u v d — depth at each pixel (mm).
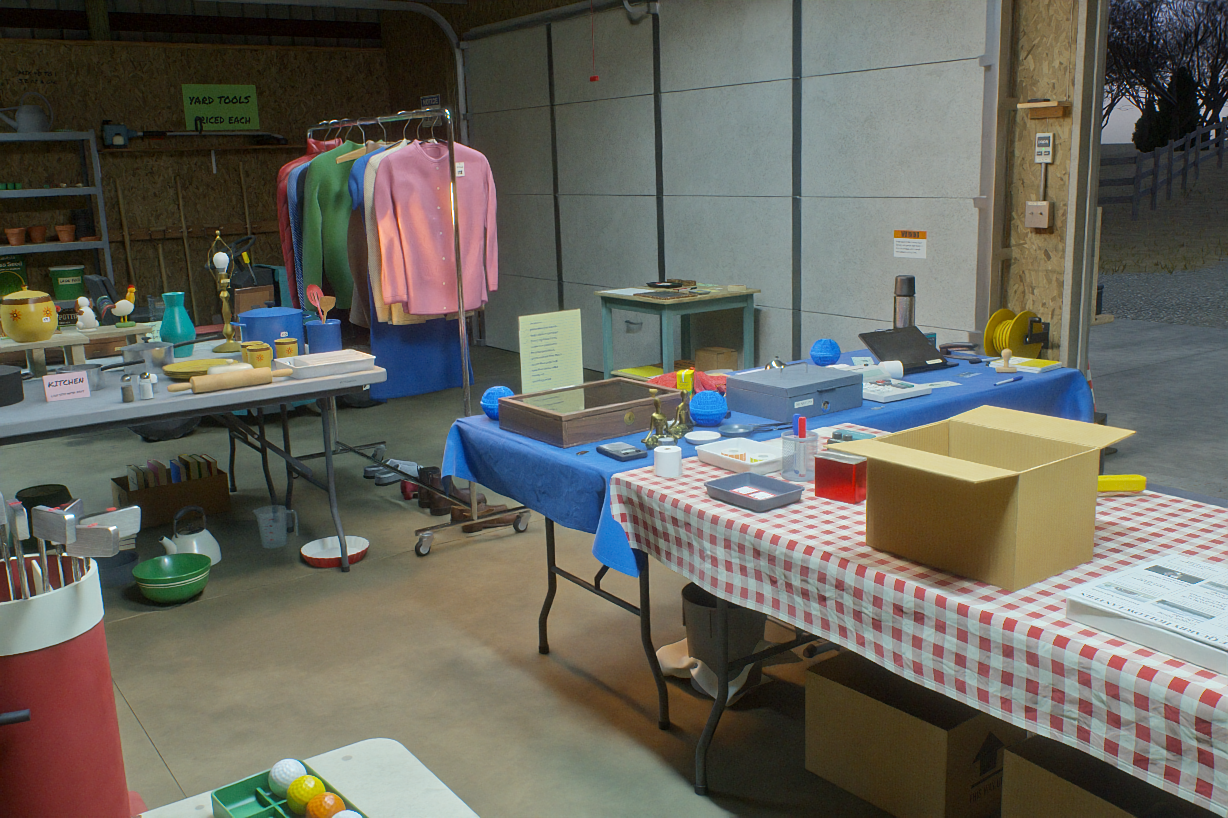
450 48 9129
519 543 4435
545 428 2906
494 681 3259
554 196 8043
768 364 3694
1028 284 5083
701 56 6541
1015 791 2208
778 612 2186
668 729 2951
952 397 3290
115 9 8962
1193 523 2137
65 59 8686
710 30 6443
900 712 2467
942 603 1844
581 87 7578
